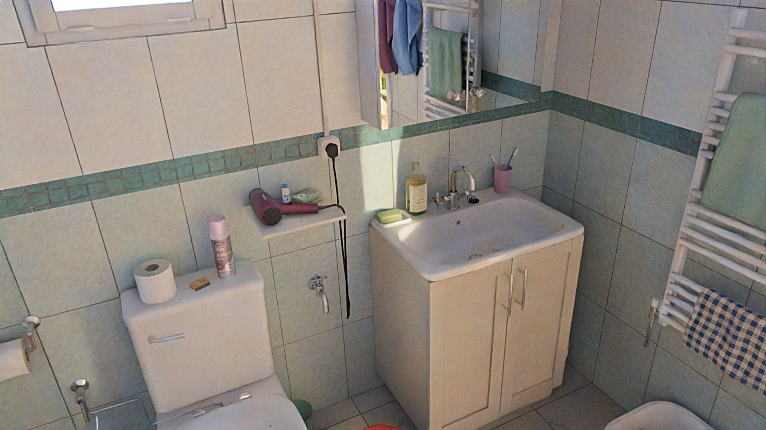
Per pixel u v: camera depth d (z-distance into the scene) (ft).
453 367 6.409
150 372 5.632
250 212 5.861
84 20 4.654
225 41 5.274
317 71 5.803
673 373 6.658
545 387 7.402
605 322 7.504
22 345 5.293
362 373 7.863
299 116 5.910
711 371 6.169
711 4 5.229
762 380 5.270
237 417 5.669
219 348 5.891
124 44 4.902
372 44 5.536
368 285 7.271
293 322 6.955
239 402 5.872
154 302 5.463
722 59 4.956
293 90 5.767
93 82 4.909
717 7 5.185
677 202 6.060
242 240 6.183
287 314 6.864
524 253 6.083
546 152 7.780
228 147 5.693
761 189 4.835
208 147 5.600
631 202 6.631
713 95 5.066
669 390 6.774
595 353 7.830
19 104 4.723
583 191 7.306
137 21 4.833
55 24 4.574
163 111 5.270
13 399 5.716
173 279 5.581
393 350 7.098
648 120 6.151
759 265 5.047
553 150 7.642
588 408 7.606
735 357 5.451
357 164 6.469
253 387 6.282
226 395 6.185
